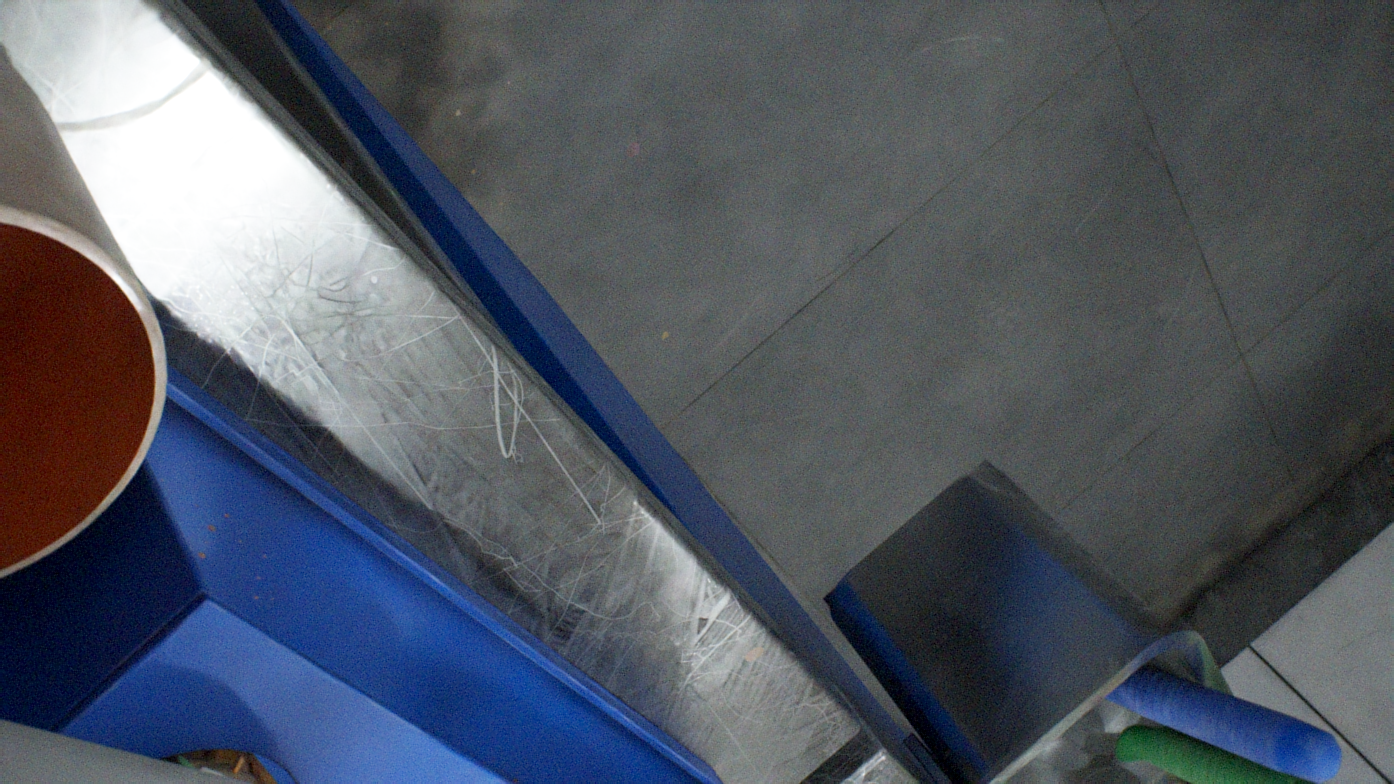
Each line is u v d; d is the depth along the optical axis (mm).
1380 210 2263
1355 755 2350
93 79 372
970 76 1780
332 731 359
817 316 1873
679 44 1585
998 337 2038
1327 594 2473
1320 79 2052
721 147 1677
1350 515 2574
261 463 434
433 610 506
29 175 305
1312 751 732
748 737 625
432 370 461
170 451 430
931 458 2108
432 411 469
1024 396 2126
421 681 521
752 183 1721
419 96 1486
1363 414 2535
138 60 374
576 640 550
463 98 1508
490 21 1478
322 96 930
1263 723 745
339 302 434
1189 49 1914
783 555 2077
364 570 484
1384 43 2071
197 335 420
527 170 1583
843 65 1691
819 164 1750
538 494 506
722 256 1758
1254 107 2023
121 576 337
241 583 466
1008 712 756
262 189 406
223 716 342
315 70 1053
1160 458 2346
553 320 1133
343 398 452
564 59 1535
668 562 550
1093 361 2152
